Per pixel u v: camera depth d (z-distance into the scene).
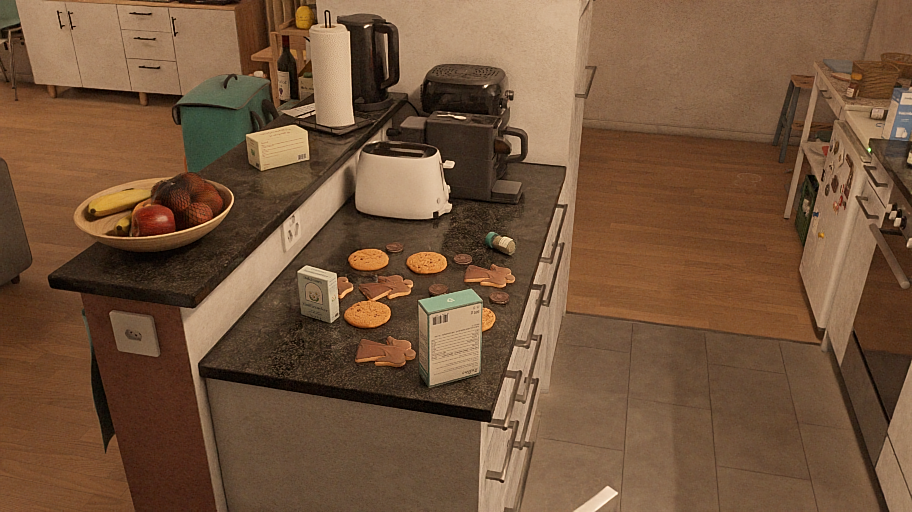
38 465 2.529
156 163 4.956
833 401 2.891
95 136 5.401
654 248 3.992
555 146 2.463
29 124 5.616
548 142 2.463
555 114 2.416
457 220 2.113
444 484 1.525
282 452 1.585
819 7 5.033
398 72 2.258
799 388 2.959
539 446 2.651
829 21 5.057
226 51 5.612
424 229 2.060
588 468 2.559
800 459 2.610
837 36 5.087
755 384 2.978
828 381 3.001
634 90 5.540
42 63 6.000
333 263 1.884
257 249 1.704
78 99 6.184
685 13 5.231
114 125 5.619
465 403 1.415
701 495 2.457
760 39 5.200
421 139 2.330
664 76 5.449
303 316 1.669
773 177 4.900
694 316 3.411
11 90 6.391
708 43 5.285
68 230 4.077
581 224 4.236
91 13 5.713
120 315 1.454
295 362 1.520
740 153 5.285
